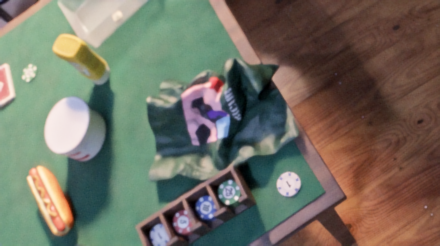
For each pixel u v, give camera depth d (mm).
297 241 1608
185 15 940
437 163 1656
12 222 863
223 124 858
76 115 818
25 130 896
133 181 881
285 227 874
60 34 935
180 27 935
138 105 906
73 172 882
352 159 1654
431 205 1634
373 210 1628
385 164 1653
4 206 868
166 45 928
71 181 879
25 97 909
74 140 810
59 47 775
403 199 1635
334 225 1201
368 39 1726
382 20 1740
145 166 886
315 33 1729
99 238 862
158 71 918
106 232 864
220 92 850
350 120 1676
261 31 1729
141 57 924
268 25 1733
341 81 1699
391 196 1636
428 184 1645
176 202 817
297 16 1740
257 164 889
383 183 1643
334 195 884
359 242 1611
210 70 919
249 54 927
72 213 869
